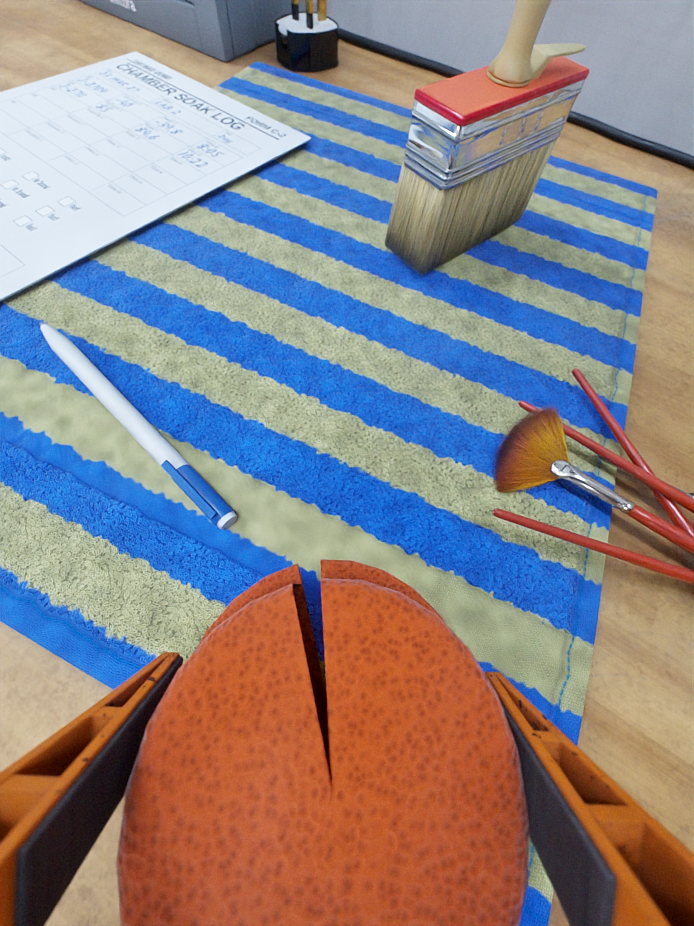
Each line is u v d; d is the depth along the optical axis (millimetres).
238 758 61
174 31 330
